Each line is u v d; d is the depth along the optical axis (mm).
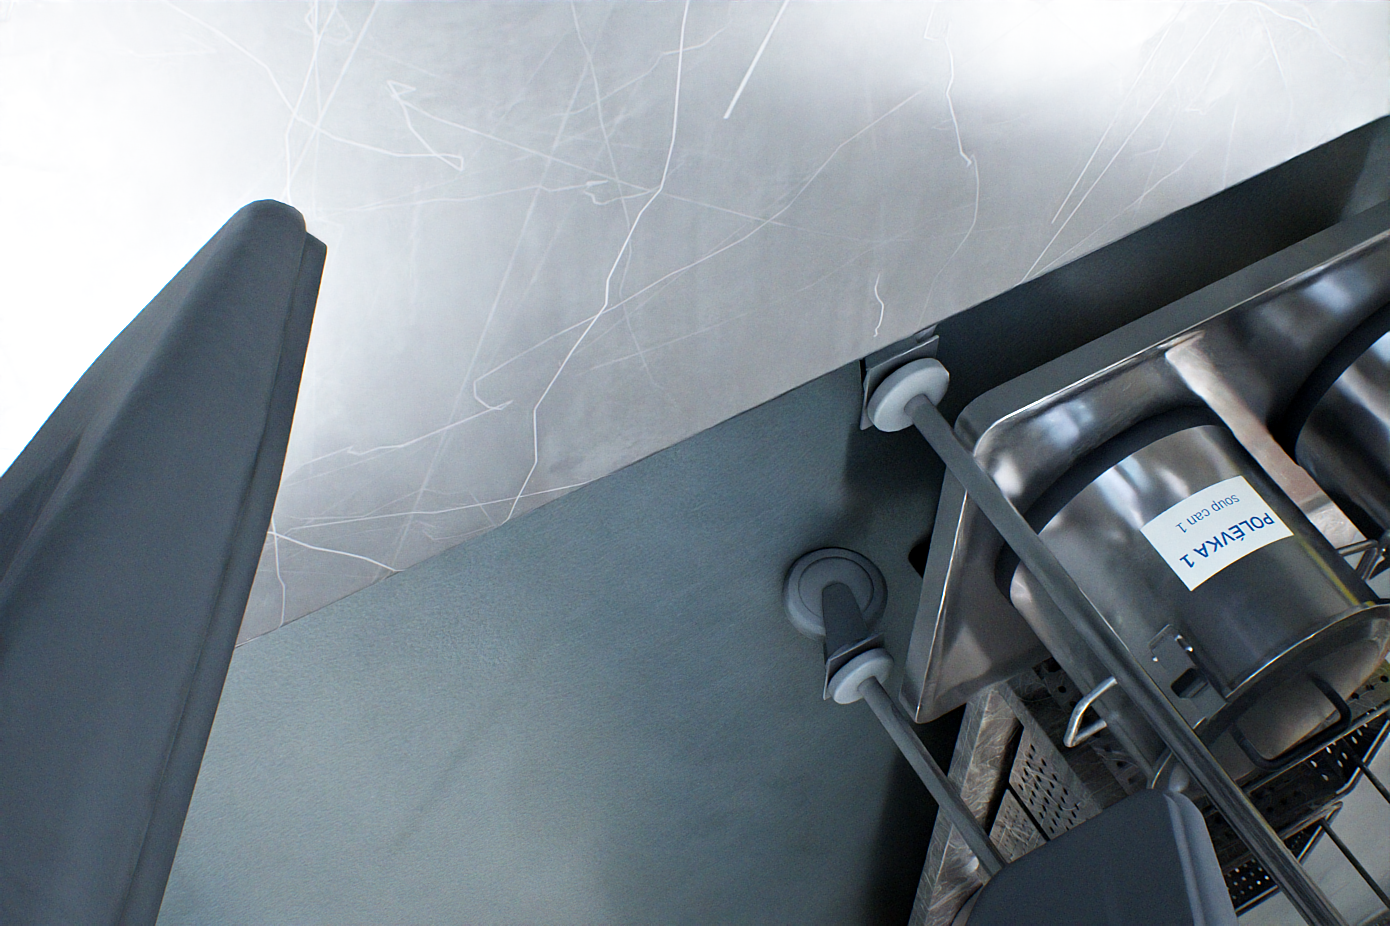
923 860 3497
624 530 2065
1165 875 92
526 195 238
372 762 2152
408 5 205
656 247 259
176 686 54
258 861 2183
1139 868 94
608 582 2131
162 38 192
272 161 212
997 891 100
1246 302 1848
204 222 213
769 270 277
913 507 2394
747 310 282
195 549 57
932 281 303
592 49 225
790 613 2284
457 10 209
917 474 2332
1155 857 93
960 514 1868
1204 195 329
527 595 2059
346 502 265
